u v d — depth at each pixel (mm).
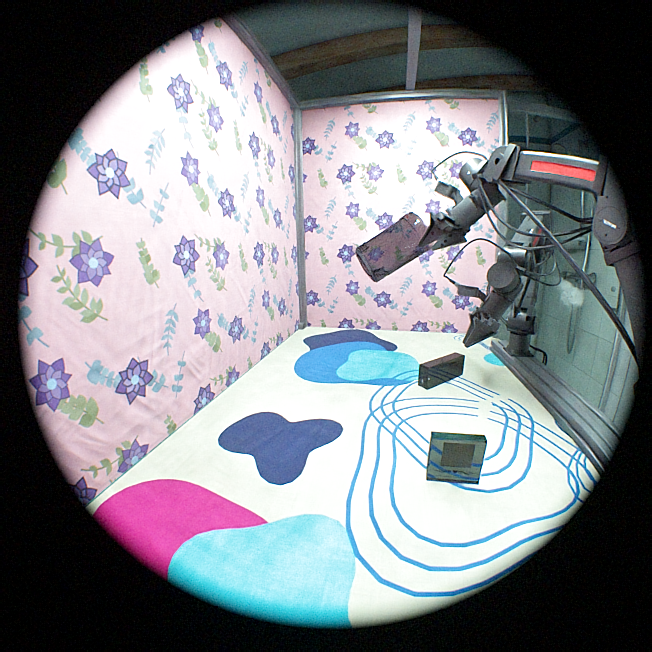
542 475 382
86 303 347
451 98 984
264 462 446
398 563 276
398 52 1225
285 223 1077
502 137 956
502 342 912
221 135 634
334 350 982
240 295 767
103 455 364
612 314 356
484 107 970
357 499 371
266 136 873
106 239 373
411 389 692
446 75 1594
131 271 422
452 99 989
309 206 1196
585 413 467
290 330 1170
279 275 1035
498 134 981
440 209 1089
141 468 413
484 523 316
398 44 1160
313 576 264
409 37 689
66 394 314
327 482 404
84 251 339
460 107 989
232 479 406
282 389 701
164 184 477
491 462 426
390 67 1489
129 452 413
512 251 630
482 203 548
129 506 334
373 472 422
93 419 353
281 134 993
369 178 1121
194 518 331
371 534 316
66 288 316
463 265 1114
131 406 423
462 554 278
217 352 668
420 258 1144
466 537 300
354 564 278
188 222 550
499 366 813
